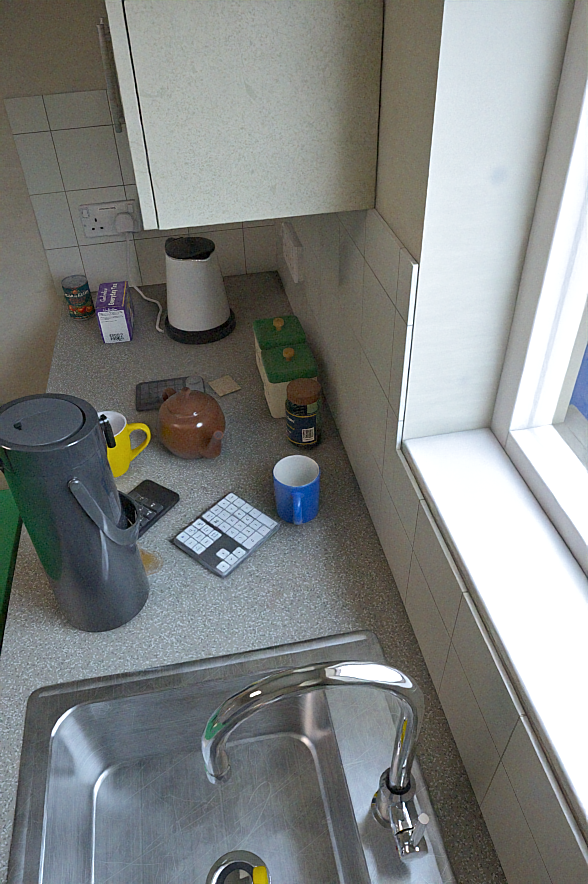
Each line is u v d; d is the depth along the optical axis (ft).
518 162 2.243
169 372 4.949
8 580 3.817
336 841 2.931
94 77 4.921
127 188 5.478
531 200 2.345
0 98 4.883
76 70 4.866
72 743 2.957
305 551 3.574
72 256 5.758
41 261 5.757
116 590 3.077
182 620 3.252
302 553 3.564
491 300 2.591
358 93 2.552
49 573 2.972
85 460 2.604
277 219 5.729
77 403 2.753
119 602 3.132
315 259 4.281
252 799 3.103
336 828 2.903
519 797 2.115
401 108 2.373
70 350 5.234
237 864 2.883
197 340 5.207
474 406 2.941
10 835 2.492
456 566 2.507
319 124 2.601
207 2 2.259
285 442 4.284
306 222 4.405
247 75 2.436
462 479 2.768
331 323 4.068
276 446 4.256
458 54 1.981
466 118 2.113
